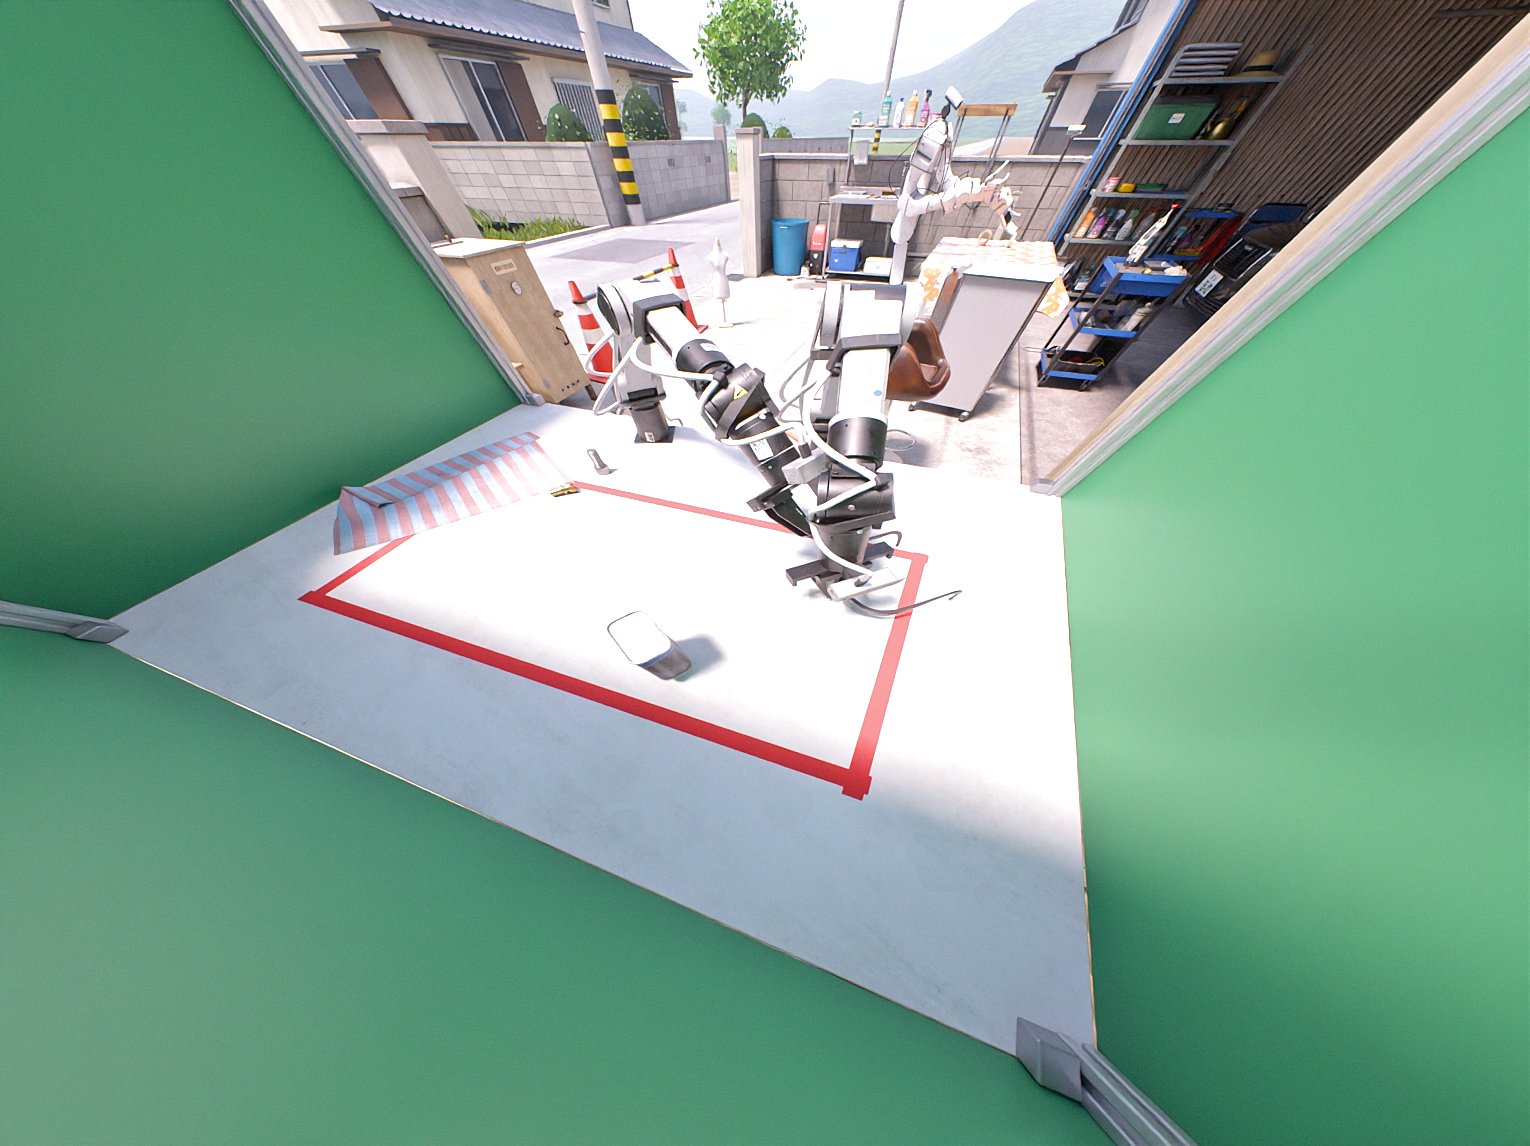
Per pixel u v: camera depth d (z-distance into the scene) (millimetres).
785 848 350
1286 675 259
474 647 487
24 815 193
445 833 311
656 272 2969
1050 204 4061
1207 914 245
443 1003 169
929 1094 211
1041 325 3730
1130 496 499
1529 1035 142
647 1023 195
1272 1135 186
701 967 253
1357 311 317
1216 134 3073
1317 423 310
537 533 626
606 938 249
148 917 163
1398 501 241
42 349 409
